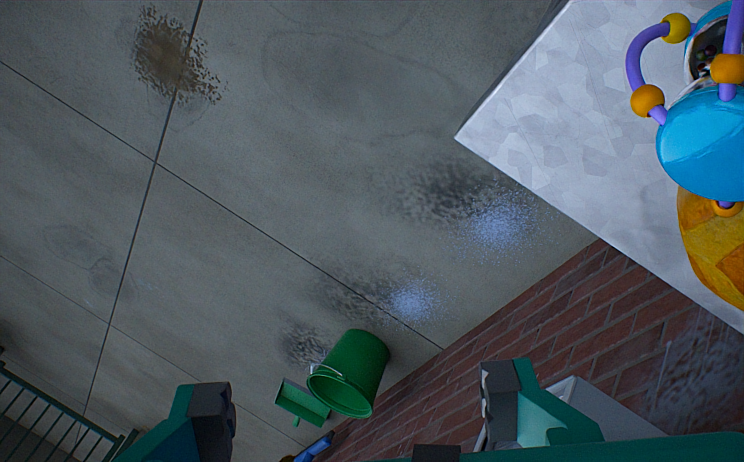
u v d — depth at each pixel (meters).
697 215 0.619
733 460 0.179
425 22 1.806
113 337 4.183
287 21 1.986
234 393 4.028
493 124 0.756
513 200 2.111
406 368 3.053
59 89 2.657
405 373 3.086
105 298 3.834
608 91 0.673
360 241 2.557
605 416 1.040
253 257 2.929
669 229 0.759
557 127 0.726
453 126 2.007
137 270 3.443
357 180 2.333
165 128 2.561
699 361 1.303
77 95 2.637
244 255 2.946
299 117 2.236
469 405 2.205
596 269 1.955
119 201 3.053
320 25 1.949
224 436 0.226
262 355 3.538
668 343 1.419
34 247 3.746
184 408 0.222
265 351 3.493
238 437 4.508
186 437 0.218
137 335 4.013
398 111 2.051
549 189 0.788
